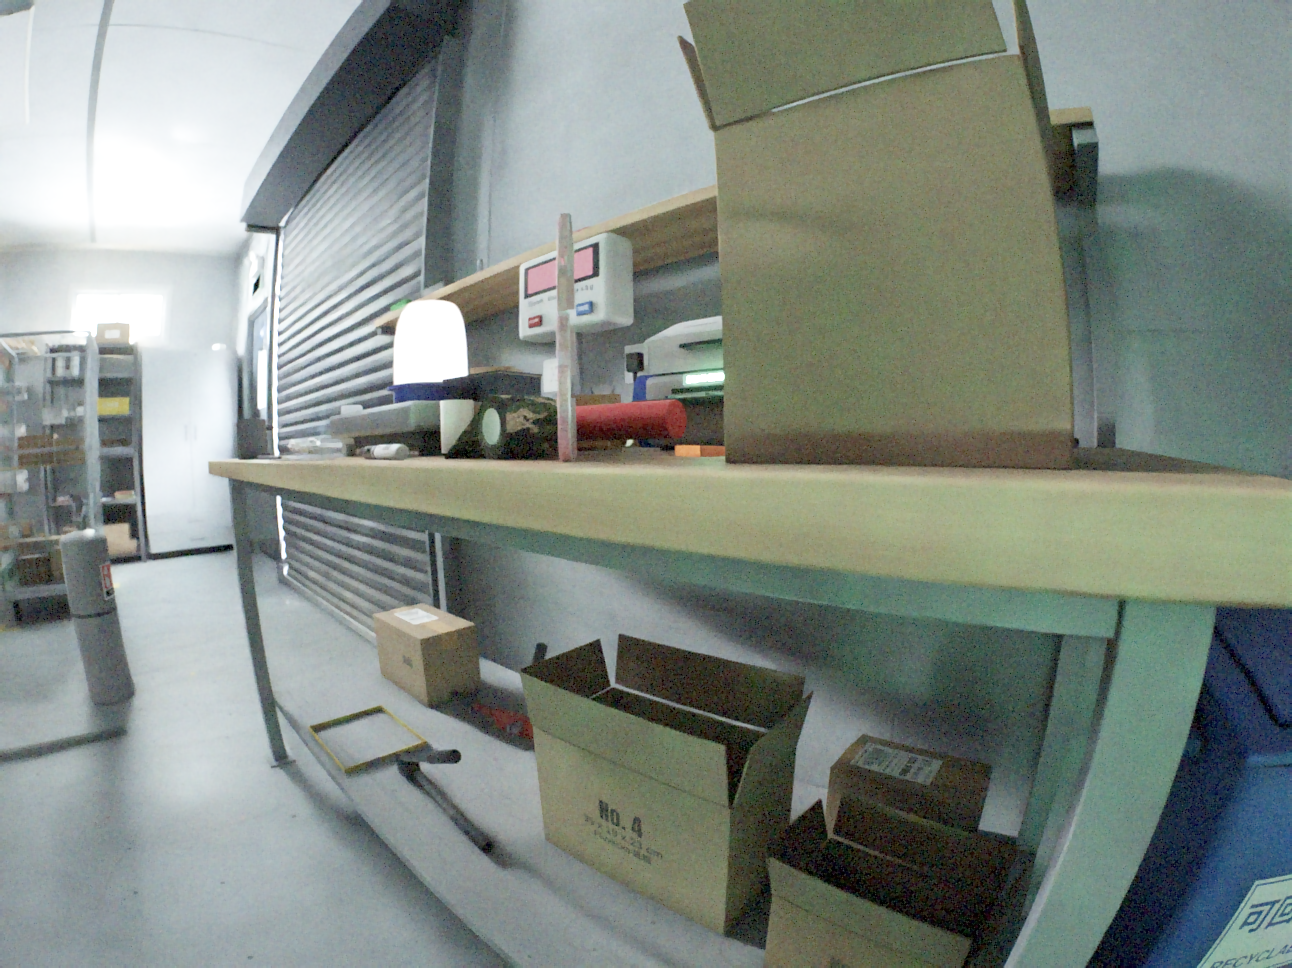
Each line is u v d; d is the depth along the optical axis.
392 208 1.932
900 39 0.202
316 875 0.868
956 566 0.163
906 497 0.173
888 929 0.412
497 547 1.650
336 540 2.490
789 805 0.746
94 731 1.119
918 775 0.723
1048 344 0.192
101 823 0.777
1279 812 0.203
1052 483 0.144
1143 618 0.159
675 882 0.658
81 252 3.163
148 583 2.963
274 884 0.809
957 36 0.186
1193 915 0.243
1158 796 0.148
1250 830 0.221
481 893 0.688
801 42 0.230
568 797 0.776
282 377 3.045
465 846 0.796
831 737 0.998
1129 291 0.629
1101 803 0.164
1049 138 0.313
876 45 0.210
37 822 0.638
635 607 1.304
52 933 0.351
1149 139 0.556
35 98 1.200
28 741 0.933
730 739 0.812
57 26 0.841
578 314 0.908
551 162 1.399
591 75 1.284
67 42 1.007
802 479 0.197
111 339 3.288
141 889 0.642
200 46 1.625
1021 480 0.150
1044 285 0.190
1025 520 0.149
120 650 1.442
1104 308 0.623
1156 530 0.123
